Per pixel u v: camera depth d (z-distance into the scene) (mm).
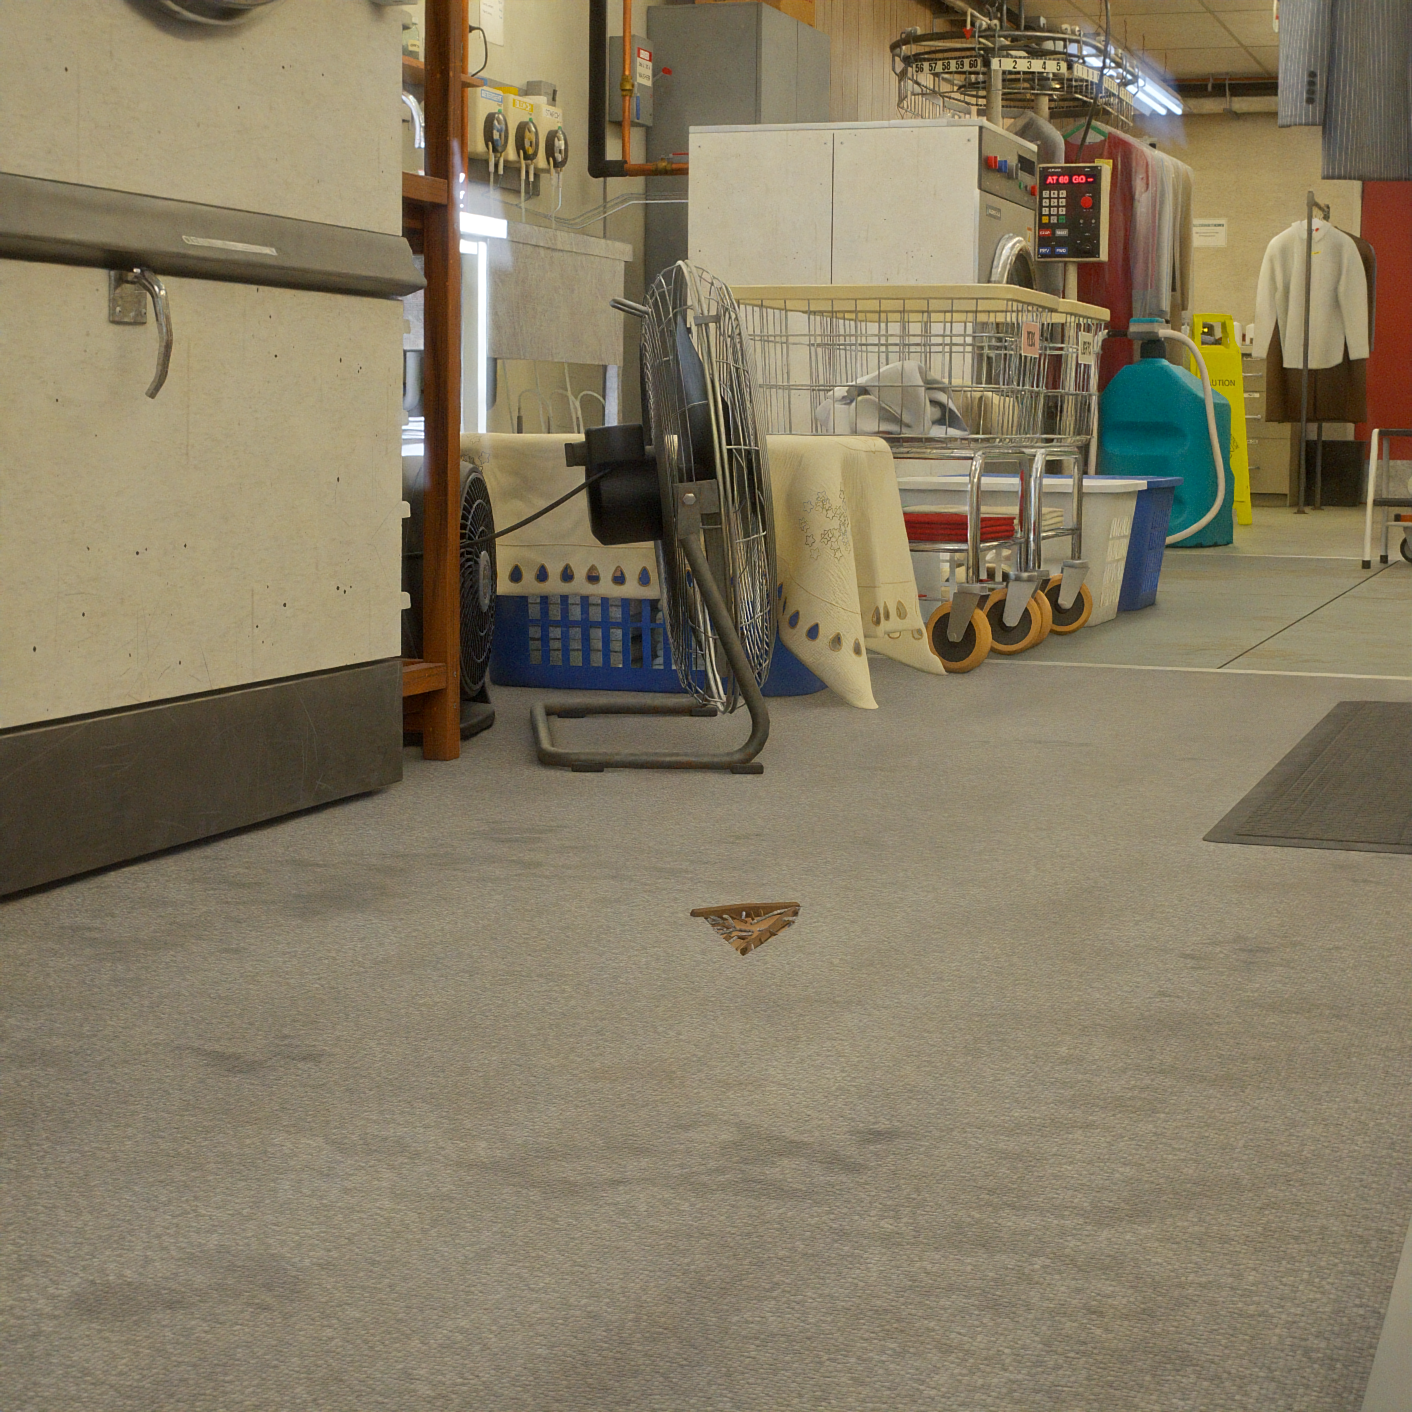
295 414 2725
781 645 4095
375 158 2879
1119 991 1986
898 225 7479
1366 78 5344
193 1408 1124
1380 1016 1907
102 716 2407
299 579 2753
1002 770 3260
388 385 2929
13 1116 1592
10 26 2212
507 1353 1197
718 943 2155
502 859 2556
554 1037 1818
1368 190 15005
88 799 2384
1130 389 9453
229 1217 1397
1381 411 15102
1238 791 3092
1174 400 9374
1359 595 6827
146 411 2447
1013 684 4351
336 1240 1360
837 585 3979
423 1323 1236
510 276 6156
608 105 8286
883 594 4260
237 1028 1832
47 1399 1131
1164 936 2203
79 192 2314
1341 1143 1565
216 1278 1296
